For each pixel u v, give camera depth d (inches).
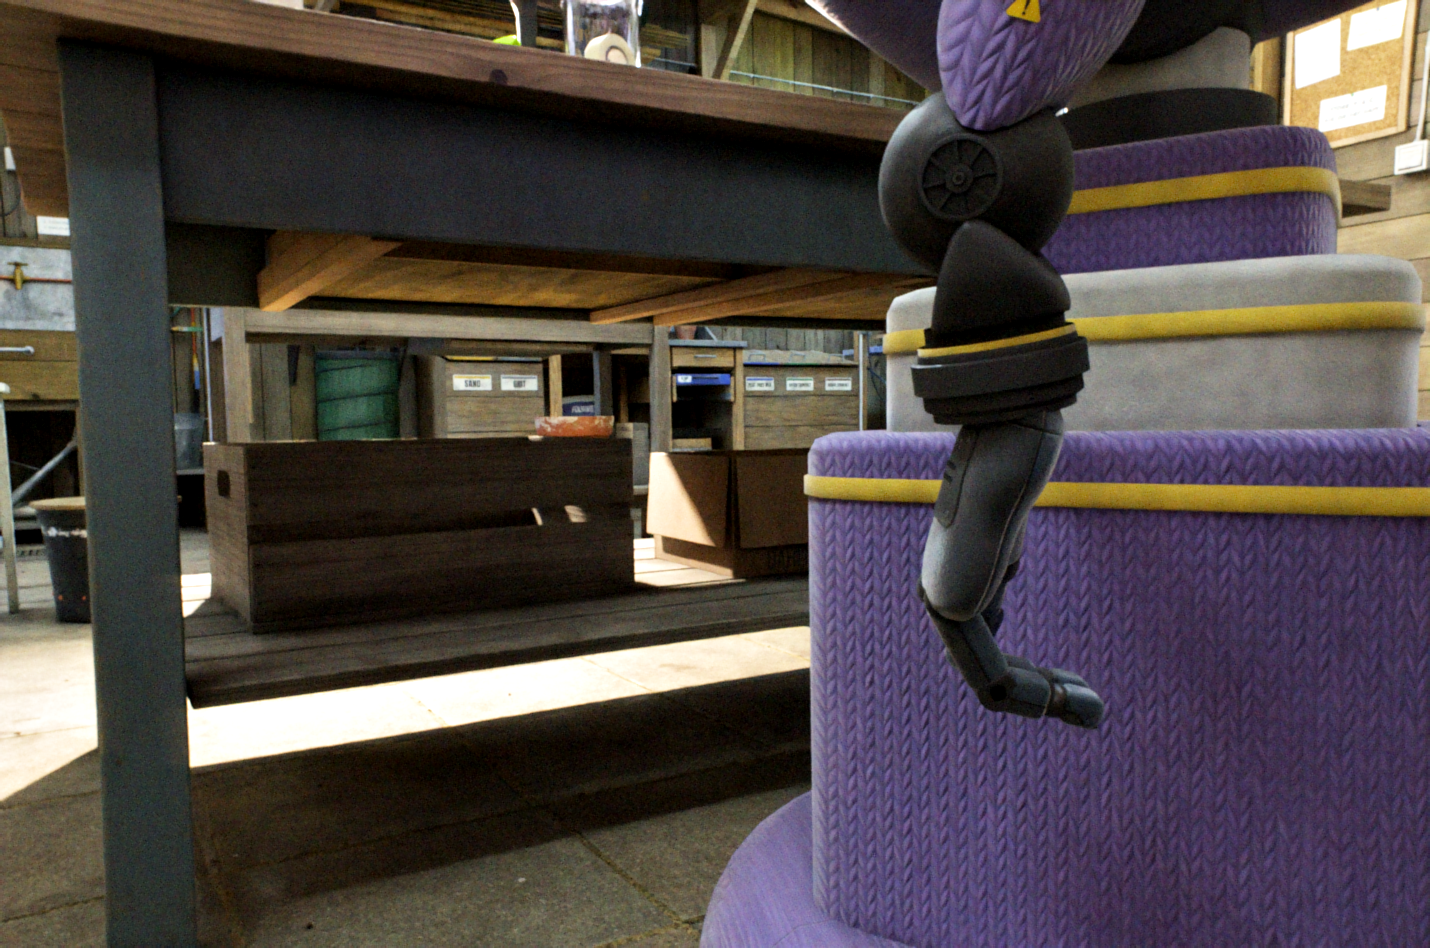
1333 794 18.65
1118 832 20.48
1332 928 18.81
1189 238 21.98
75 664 83.32
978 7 14.54
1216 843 19.61
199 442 183.17
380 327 107.89
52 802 53.16
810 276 51.73
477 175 40.50
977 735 21.78
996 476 15.72
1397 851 18.36
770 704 68.14
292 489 46.00
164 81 35.26
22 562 145.66
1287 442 18.73
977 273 15.02
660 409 123.45
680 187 44.78
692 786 53.43
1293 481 18.62
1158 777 20.05
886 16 24.00
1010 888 21.63
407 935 38.75
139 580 34.76
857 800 23.40
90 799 53.41
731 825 48.38
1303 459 18.52
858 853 23.47
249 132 36.57
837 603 23.48
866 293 67.69
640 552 70.56
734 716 65.61
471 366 198.44
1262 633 19.01
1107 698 20.42
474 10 191.54
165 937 35.68
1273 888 19.19
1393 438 18.10
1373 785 18.40
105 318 33.95
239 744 61.98
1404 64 116.28
